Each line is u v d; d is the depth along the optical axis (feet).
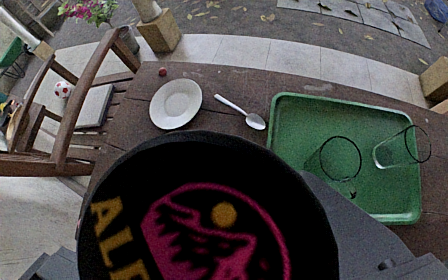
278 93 1.107
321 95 1.158
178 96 1.243
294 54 3.708
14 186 1.278
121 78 2.144
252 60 3.735
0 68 4.422
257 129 1.108
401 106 1.068
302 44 3.813
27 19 5.353
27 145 1.915
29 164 0.714
